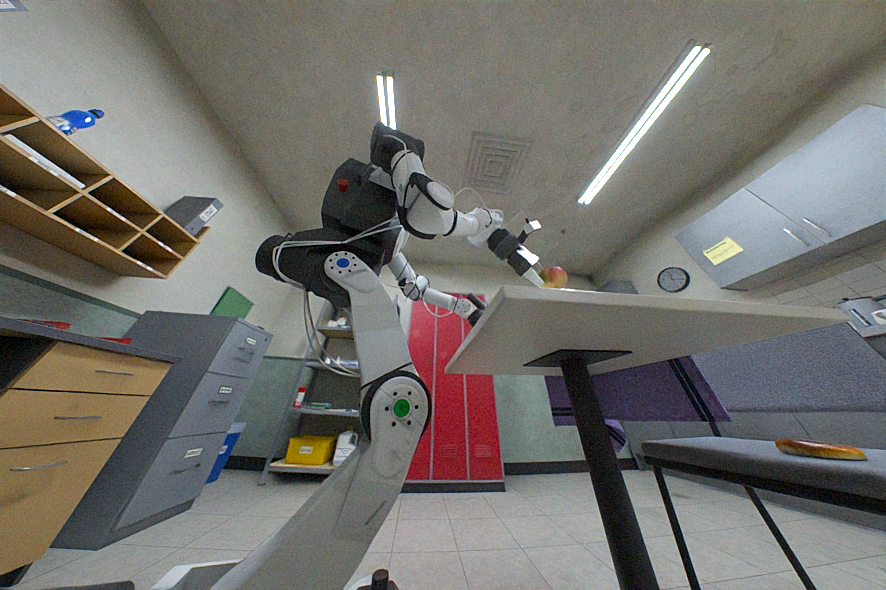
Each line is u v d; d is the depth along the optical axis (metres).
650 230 2.477
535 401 2.222
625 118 1.531
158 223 1.134
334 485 0.303
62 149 0.772
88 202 0.834
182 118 1.333
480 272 3.199
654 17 1.095
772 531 0.551
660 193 2.069
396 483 0.304
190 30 1.169
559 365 0.661
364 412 0.358
